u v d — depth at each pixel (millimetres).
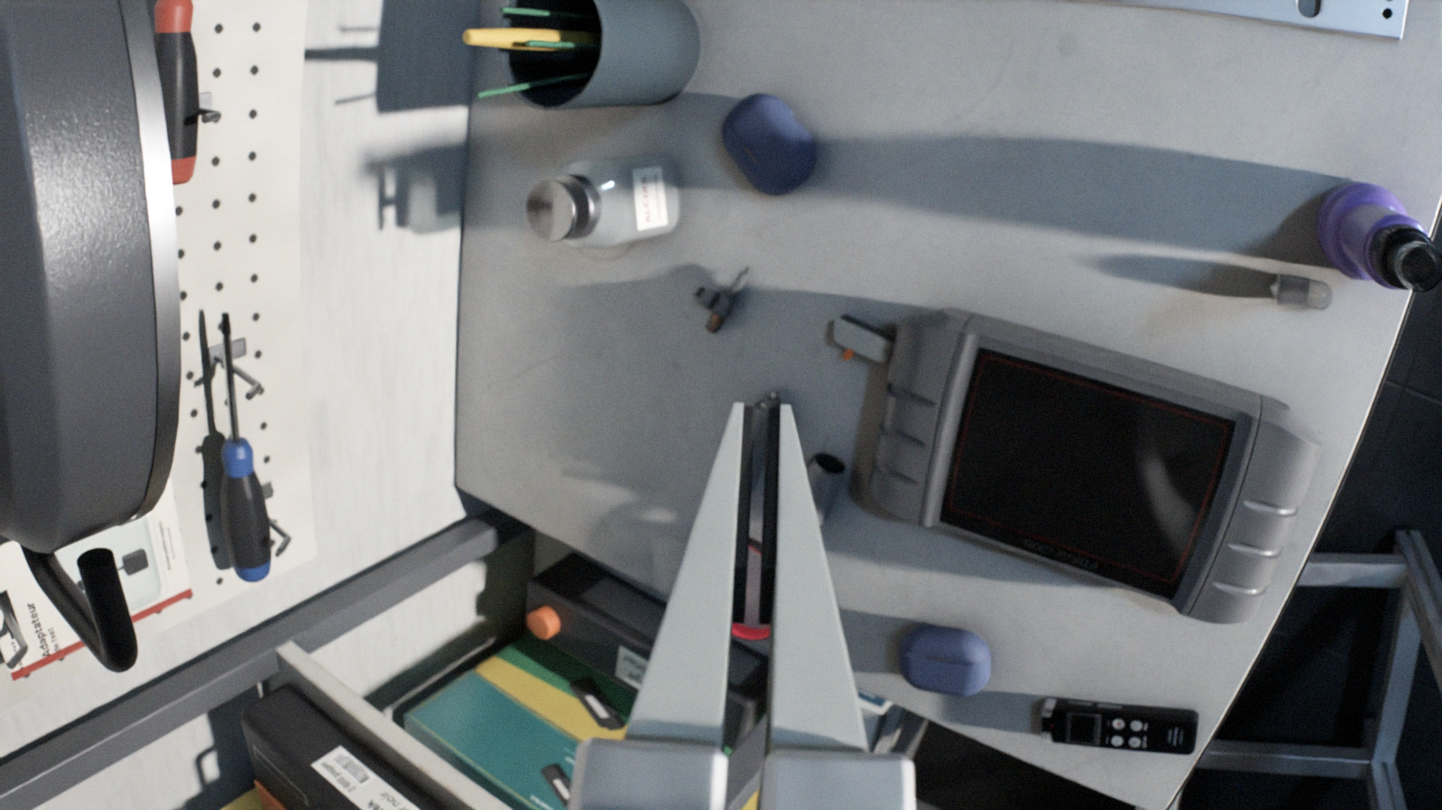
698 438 592
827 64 469
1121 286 419
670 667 114
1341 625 1150
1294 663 1208
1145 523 410
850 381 520
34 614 383
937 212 462
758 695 697
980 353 435
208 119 364
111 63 117
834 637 117
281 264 507
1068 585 479
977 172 443
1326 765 1084
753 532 590
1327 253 337
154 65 123
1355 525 1107
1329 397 372
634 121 547
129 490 154
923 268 475
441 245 649
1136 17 374
